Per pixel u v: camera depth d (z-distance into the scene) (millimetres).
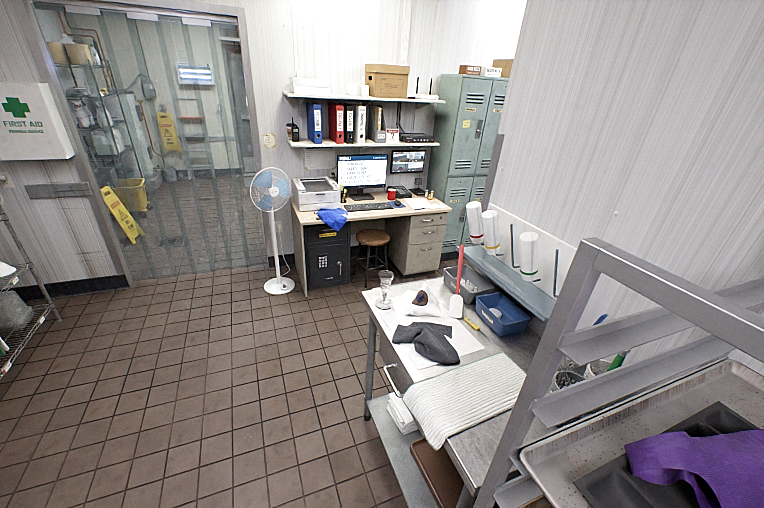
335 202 2826
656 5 845
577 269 390
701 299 283
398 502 1577
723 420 629
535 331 1383
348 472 1683
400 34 2769
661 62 852
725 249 785
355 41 2670
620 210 999
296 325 2637
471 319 1403
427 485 1453
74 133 2322
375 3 2595
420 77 3002
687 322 497
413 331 1253
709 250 813
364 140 2804
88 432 1776
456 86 2850
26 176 2311
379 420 1730
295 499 1565
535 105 1231
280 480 1630
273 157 2863
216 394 2034
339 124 2663
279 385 2121
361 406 2025
